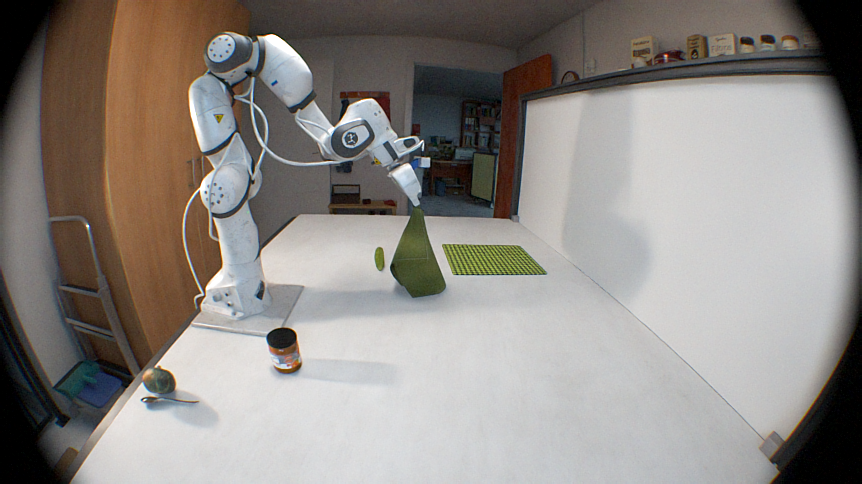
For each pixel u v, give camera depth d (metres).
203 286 1.520
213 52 0.501
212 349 0.595
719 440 0.332
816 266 0.249
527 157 1.719
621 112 0.877
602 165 1.023
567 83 1.147
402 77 3.150
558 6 1.812
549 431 0.459
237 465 0.339
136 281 0.933
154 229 1.071
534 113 1.589
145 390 0.413
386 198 3.553
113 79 0.660
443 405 0.533
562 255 1.336
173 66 1.019
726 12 0.659
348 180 3.447
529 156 1.691
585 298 0.951
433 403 0.538
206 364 0.543
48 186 0.682
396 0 2.046
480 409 0.523
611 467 0.359
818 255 0.245
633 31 1.322
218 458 0.339
